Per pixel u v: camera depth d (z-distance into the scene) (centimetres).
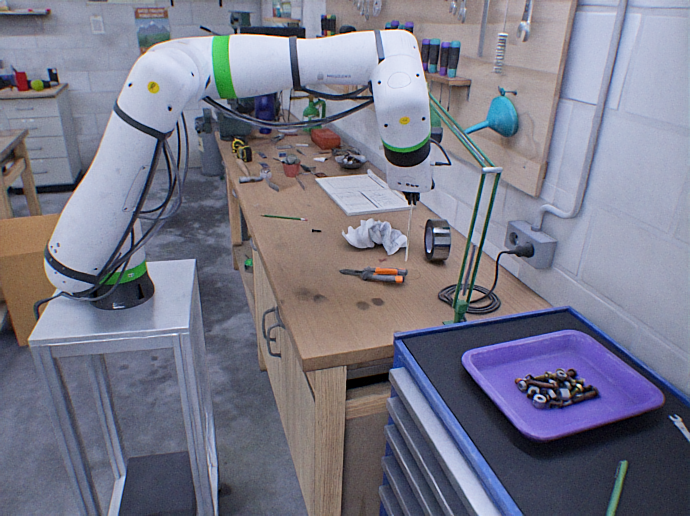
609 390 95.6
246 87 103.1
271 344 197.1
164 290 131.0
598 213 115.9
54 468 192.1
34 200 342.9
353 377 129.7
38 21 452.3
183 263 144.7
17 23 448.2
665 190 98.6
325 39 102.7
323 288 139.2
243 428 213.9
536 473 78.4
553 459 81.0
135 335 115.0
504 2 133.3
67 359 251.4
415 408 95.1
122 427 212.3
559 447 83.2
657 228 101.3
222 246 372.5
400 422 102.5
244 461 198.3
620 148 108.0
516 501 73.8
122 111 87.2
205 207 442.0
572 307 127.3
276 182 219.9
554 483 76.8
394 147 104.0
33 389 231.2
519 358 103.0
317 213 188.6
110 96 495.9
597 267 117.9
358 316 127.1
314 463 138.5
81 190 94.2
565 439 84.8
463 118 159.3
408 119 96.5
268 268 148.9
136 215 95.9
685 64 91.5
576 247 124.0
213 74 100.7
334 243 165.4
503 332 112.9
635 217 106.2
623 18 102.3
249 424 216.0
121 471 171.4
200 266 343.7
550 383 96.2
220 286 320.3
